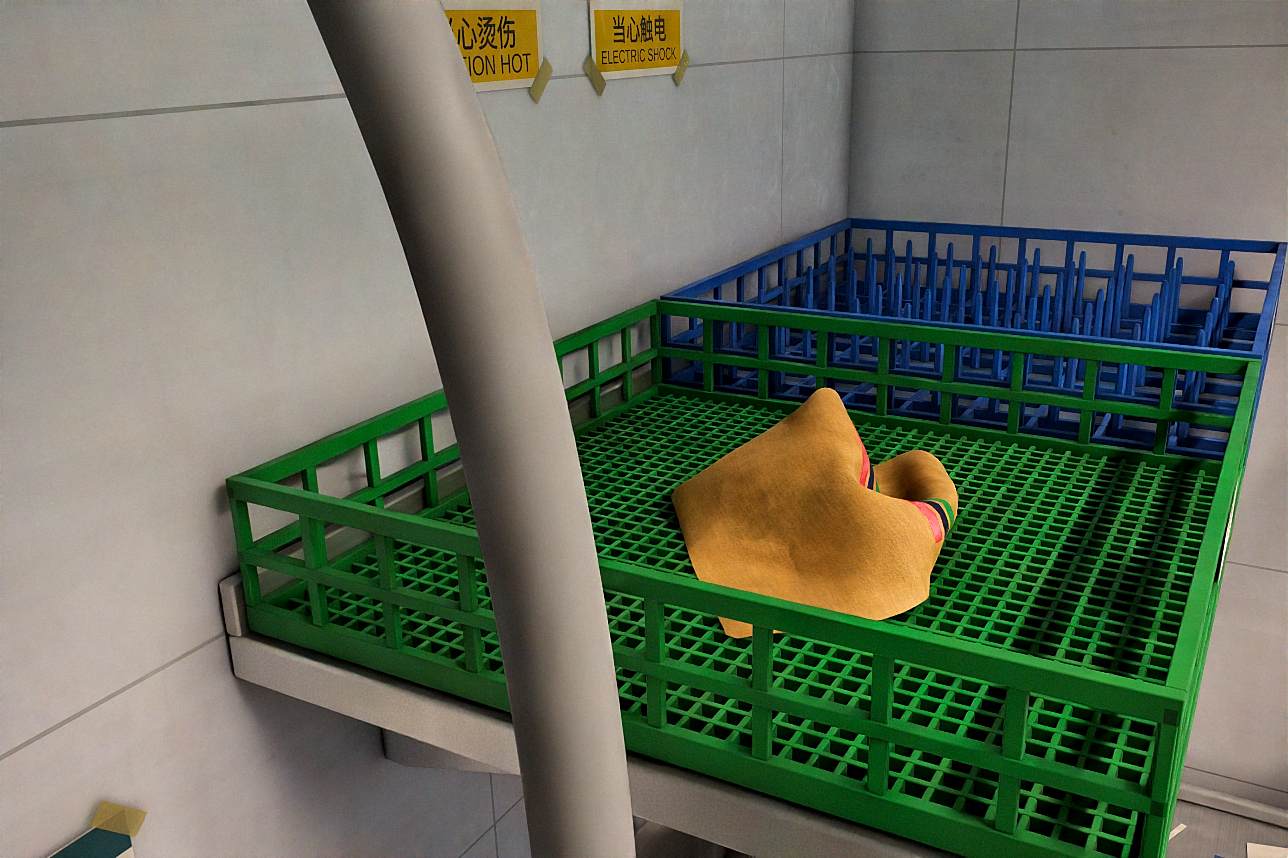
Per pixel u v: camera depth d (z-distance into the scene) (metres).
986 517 0.785
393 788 0.849
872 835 0.500
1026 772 0.454
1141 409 0.864
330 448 0.709
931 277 1.317
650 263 1.073
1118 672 0.593
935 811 0.483
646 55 1.009
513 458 0.159
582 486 0.168
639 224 1.045
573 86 0.922
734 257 1.230
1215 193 1.293
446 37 0.154
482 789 0.952
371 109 0.152
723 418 0.998
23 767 0.583
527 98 0.871
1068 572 0.702
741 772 0.527
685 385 1.081
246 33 0.638
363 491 0.745
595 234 0.982
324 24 0.152
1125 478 0.843
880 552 0.668
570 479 0.164
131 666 0.631
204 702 0.680
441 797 0.903
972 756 0.464
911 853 0.489
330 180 0.708
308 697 0.663
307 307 0.707
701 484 0.775
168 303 0.619
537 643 0.167
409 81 0.150
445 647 0.636
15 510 0.559
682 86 1.078
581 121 0.939
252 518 0.692
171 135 0.605
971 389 0.924
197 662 0.671
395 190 0.154
